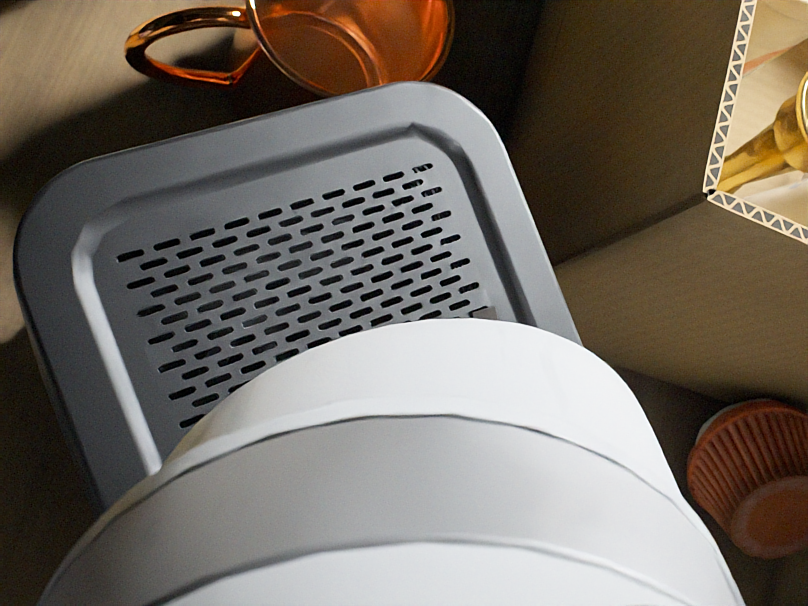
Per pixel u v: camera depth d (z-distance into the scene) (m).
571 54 0.514
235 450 0.098
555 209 0.457
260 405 0.136
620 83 0.438
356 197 0.320
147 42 0.421
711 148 0.339
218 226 0.301
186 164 0.298
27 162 0.470
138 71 0.451
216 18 0.420
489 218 0.336
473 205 0.336
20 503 0.442
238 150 0.305
